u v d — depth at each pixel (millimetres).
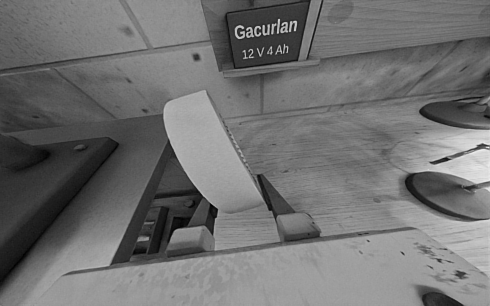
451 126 304
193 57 257
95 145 235
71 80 275
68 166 201
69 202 187
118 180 207
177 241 53
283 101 361
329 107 392
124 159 241
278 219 57
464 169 228
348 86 337
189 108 64
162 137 280
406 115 350
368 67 300
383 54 279
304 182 241
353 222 188
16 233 140
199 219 64
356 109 394
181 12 205
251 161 290
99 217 166
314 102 372
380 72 312
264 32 171
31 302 116
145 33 222
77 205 182
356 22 216
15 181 190
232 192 63
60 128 363
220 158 56
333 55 255
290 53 193
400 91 363
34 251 145
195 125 58
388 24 221
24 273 132
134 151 256
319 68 293
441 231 171
